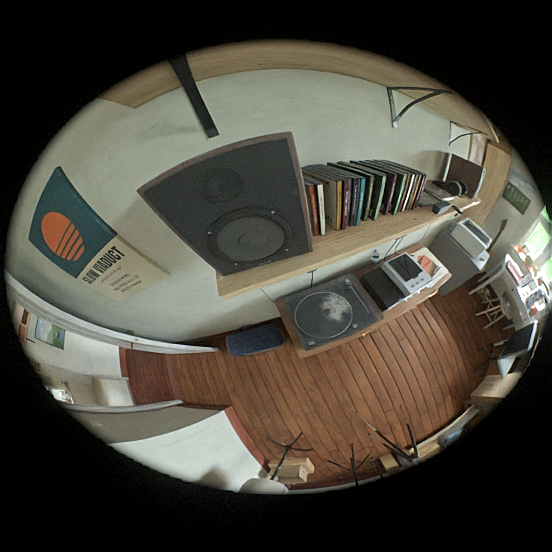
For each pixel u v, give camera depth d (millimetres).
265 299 931
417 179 207
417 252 895
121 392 845
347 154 297
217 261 225
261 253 231
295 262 262
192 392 1042
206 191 126
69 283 257
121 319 642
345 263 847
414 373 769
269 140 96
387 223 277
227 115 152
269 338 1165
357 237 269
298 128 215
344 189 202
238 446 403
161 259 423
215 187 123
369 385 859
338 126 214
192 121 139
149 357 1382
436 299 1156
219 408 833
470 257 675
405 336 1060
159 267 436
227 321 1107
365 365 1010
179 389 1062
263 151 103
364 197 245
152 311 672
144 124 91
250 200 150
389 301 674
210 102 108
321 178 222
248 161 110
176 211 135
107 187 164
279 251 231
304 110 169
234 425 676
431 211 275
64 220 115
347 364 1067
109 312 537
